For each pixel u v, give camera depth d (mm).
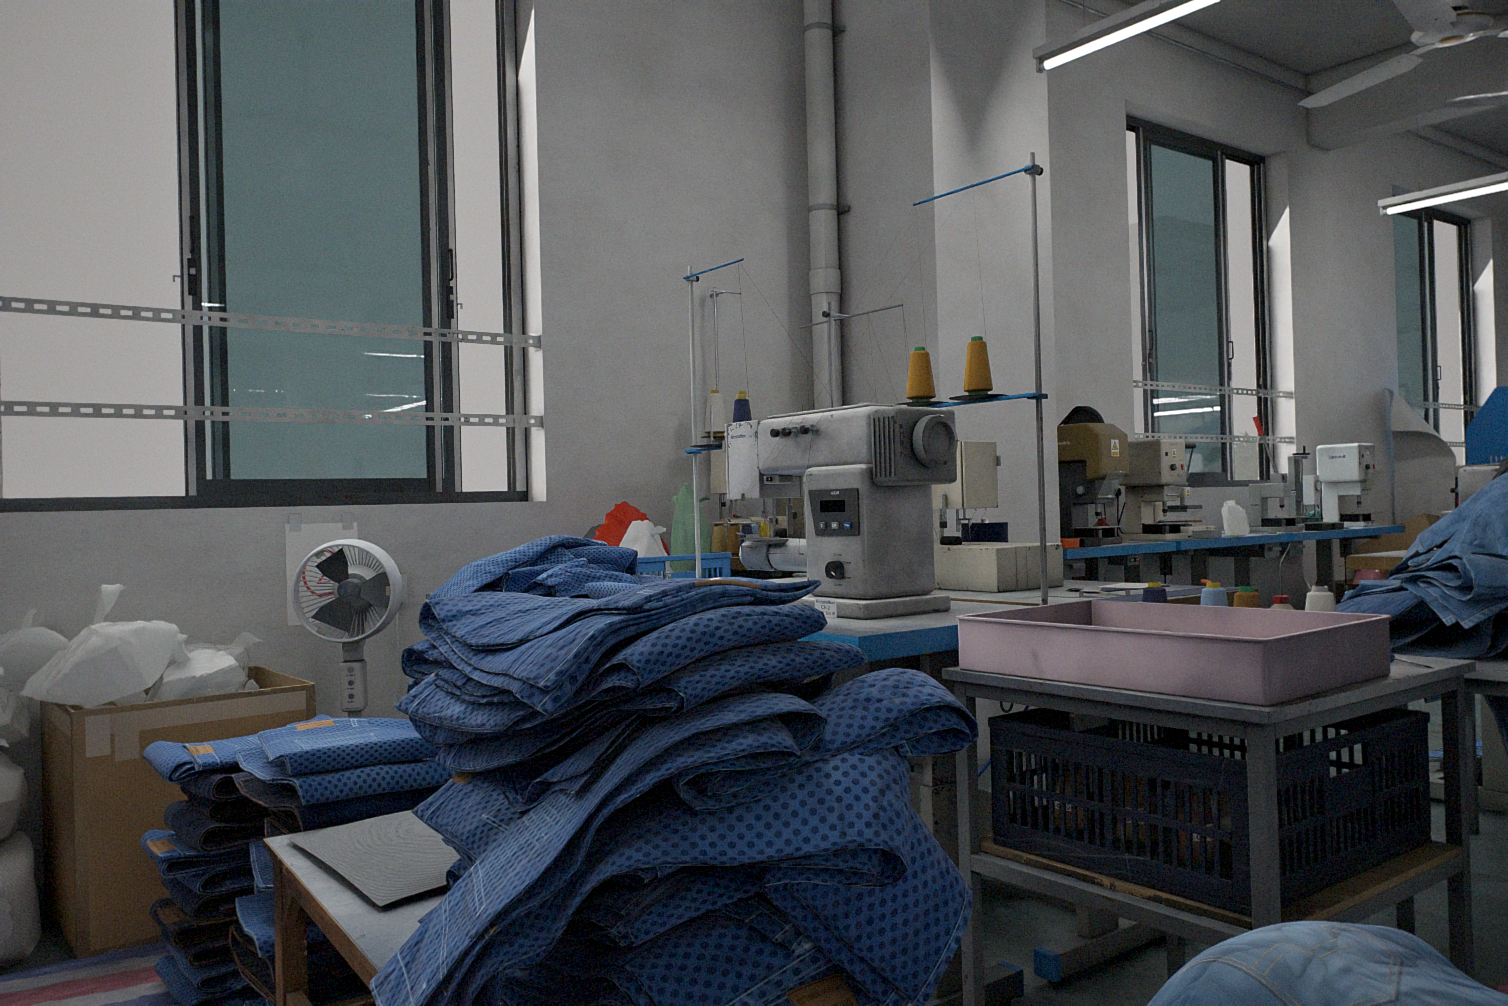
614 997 959
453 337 3671
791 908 973
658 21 4152
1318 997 833
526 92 3907
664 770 930
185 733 2660
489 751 1248
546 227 3864
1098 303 5672
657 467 4108
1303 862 1518
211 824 2193
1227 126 6412
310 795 1911
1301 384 6837
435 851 1632
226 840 2241
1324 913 1475
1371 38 6401
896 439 1969
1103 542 4819
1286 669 1437
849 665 1103
